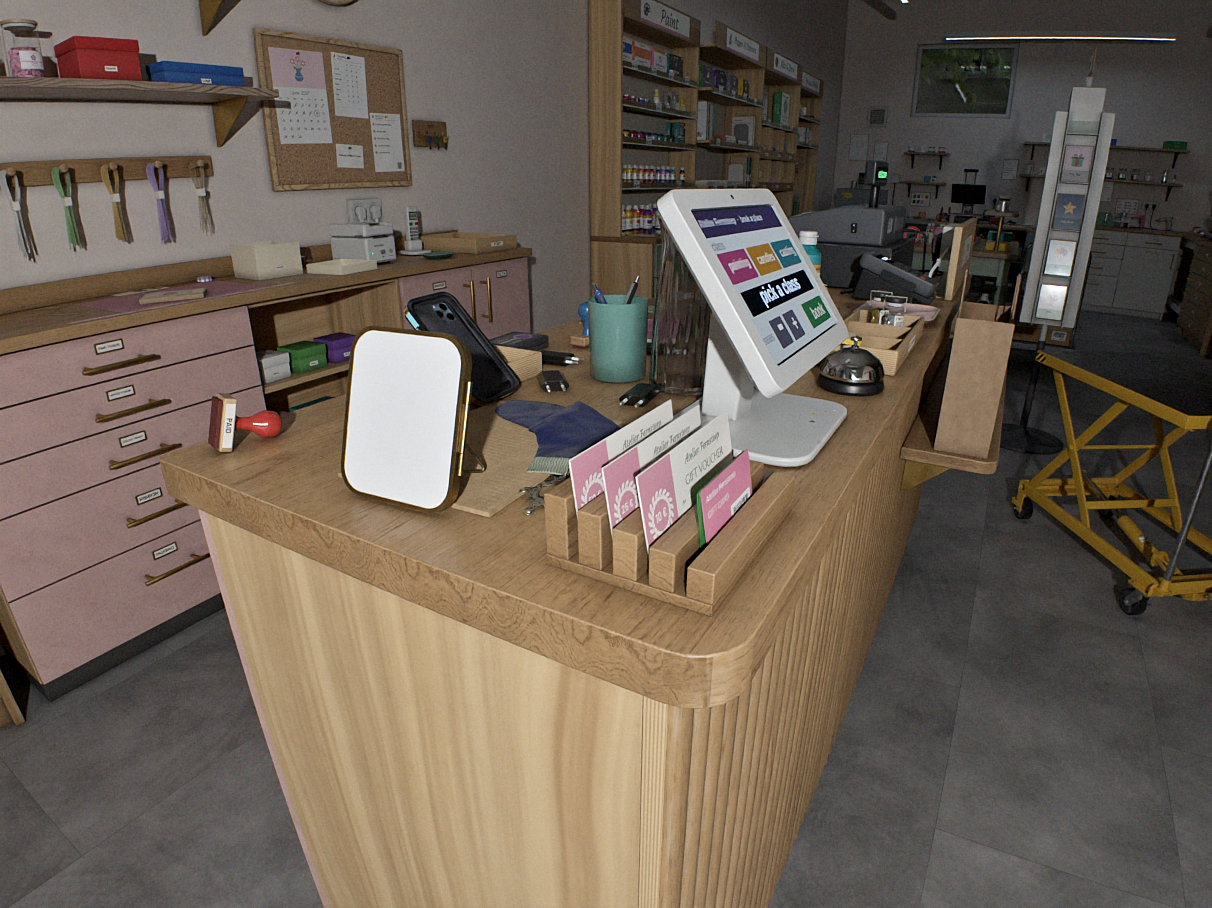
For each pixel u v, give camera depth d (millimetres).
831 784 1379
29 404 1342
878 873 1182
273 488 571
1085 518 2126
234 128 1985
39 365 1346
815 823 1290
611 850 504
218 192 1988
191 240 1948
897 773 1401
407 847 686
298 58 2100
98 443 1488
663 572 415
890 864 1199
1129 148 6492
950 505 2596
